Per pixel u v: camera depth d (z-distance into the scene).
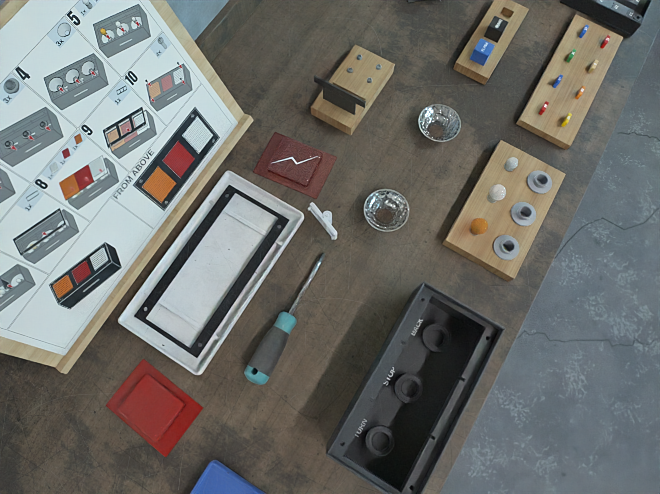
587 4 0.760
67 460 0.573
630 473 1.387
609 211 1.635
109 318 0.625
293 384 0.602
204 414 0.590
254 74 0.738
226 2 0.718
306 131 0.709
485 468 1.392
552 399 1.450
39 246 0.517
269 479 0.569
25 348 0.551
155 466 0.572
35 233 0.508
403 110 0.720
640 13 0.775
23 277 0.515
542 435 1.419
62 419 0.587
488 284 0.641
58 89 0.472
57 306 0.563
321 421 0.589
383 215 0.670
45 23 0.439
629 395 1.453
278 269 0.646
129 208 0.597
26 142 0.466
